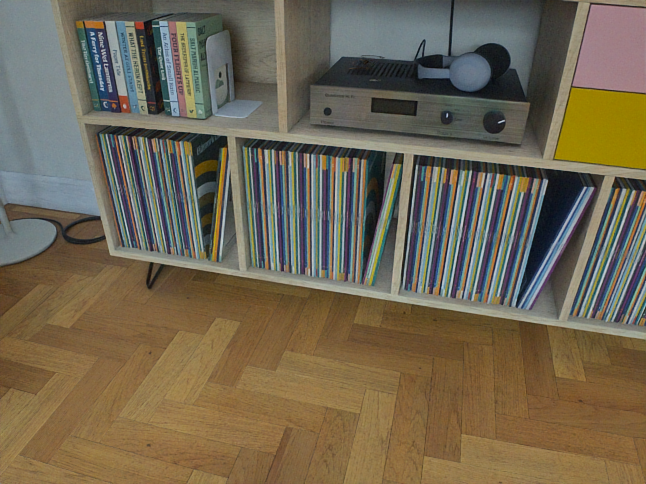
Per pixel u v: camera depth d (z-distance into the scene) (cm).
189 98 107.6
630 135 86.2
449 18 118.9
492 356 120.3
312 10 107.6
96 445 98.5
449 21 119.3
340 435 101.4
